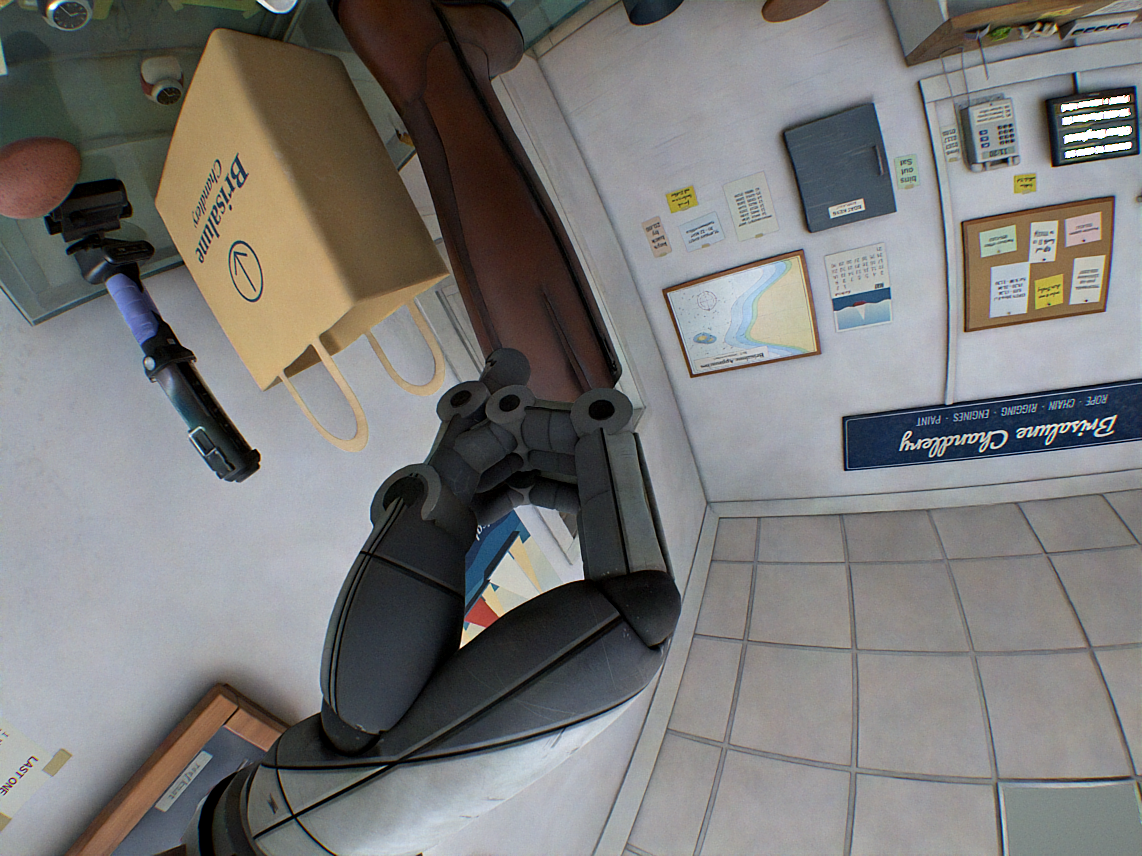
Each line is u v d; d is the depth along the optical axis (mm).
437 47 199
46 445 264
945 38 563
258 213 223
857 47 873
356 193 254
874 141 1015
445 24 203
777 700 1410
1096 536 981
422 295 813
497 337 263
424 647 62
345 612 61
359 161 258
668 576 70
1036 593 1043
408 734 52
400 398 762
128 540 342
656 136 1477
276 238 232
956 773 771
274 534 523
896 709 1095
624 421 90
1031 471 1366
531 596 1024
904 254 1263
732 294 1773
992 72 646
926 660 1174
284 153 195
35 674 205
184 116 184
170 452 405
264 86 177
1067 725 614
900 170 1078
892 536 1777
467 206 236
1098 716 548
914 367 1505
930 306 1316
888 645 1332
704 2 1007
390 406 740
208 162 206
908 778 866
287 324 283
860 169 1106
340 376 296
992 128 743
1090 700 606
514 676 56
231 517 470
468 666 59
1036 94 599
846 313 1550
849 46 886
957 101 798
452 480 94
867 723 1119
